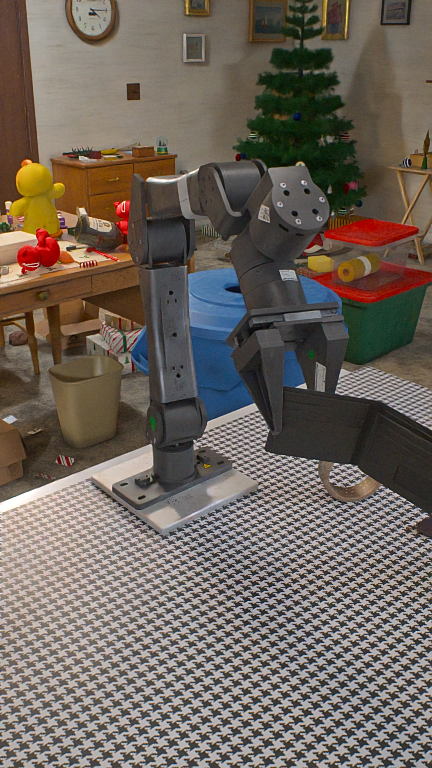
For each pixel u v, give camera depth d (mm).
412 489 735
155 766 710
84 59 5086
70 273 2353
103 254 2537
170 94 5652
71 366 2881
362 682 806
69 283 2435
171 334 1044
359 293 3466
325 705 778
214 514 1100
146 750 727
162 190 919
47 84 4963
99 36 5065
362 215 6305
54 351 3459
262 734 744
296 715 766
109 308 3177
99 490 1159
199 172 818
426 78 5513
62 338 3764
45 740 736
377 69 5803
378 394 1482
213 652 847
